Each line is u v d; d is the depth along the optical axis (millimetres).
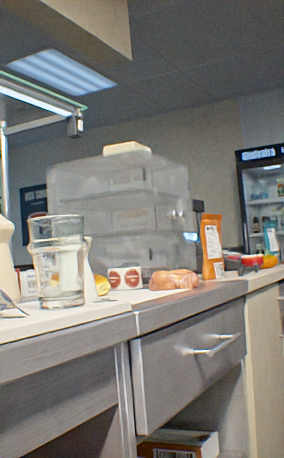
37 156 6998
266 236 1961
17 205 7126
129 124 6331
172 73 4777
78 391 605
